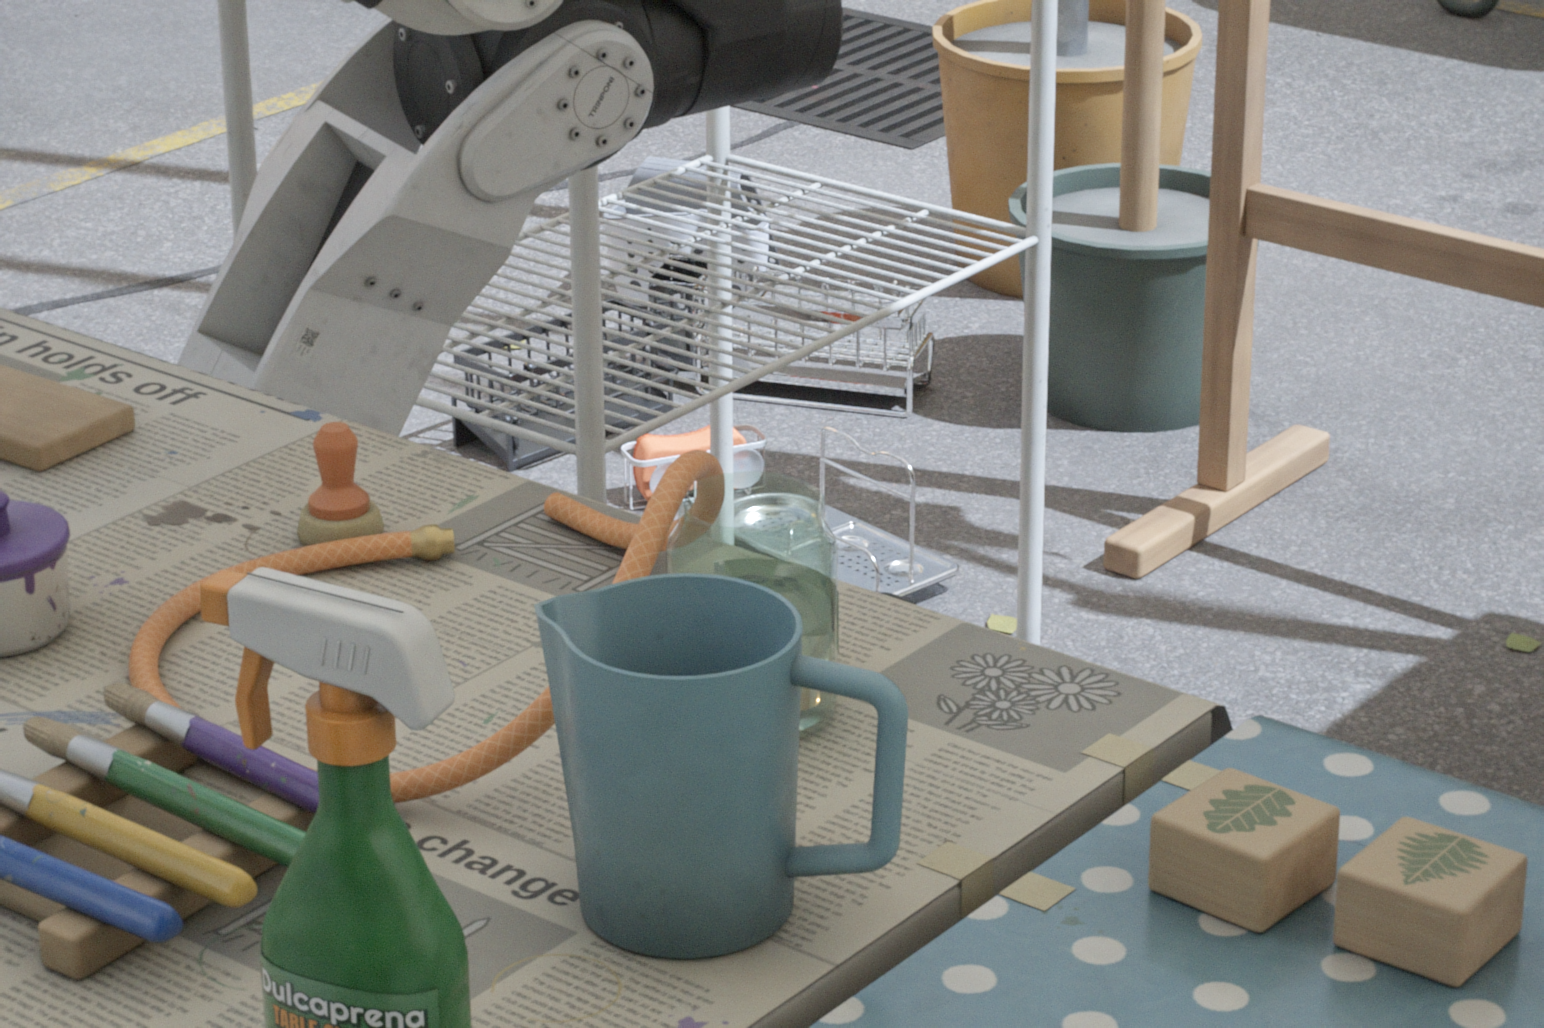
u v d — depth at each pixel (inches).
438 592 74.18
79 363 85.49
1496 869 60.83
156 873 61.91
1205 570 140.48
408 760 67.69
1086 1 164.86
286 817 64.06
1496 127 188.44
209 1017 59.73
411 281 90.30
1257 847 61.54
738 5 92.72
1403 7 207.84
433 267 90.23
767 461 150.18
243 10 112.94
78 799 63.29
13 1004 60.12
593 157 90.68
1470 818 65.47
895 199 129.85
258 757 64.80
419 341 91.53
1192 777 66.87
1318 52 200.25
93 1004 60.11
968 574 140.29
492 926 62.28
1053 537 143.29
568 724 60.95
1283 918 62.36
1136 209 152.20
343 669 53.45
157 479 79.39
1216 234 139.95
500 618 73.08
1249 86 137.07
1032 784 66.71
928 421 153.88
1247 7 135.77
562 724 61.39
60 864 61.26
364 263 89.32
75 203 179.23
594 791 60.52
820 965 61.07
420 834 65.17
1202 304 150.20
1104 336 150.61
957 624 72.71
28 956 61.49
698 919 60.82
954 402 155.73
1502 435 152.16
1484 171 182.24
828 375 155.66
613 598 62.05
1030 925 62.20
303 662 53.71
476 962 61.23
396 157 89.41
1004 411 154.81
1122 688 70.15
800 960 61.22
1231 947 61.51
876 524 144.50
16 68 199.07
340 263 89.04
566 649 60.13
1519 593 138.47
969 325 163.79
